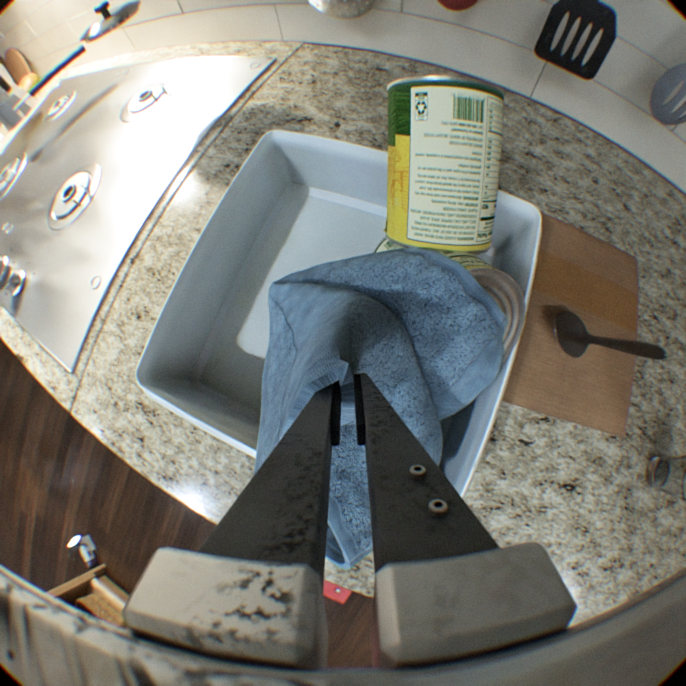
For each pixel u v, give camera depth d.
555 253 0.277
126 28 0.381
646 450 0.230
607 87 0.241
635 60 0.182
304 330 0.164
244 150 0.336
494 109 0.136
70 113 0.419
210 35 0.398
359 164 0.243
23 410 1.272
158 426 0.276
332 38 0.363
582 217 0.287
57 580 1.051
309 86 0.355
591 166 0.301
